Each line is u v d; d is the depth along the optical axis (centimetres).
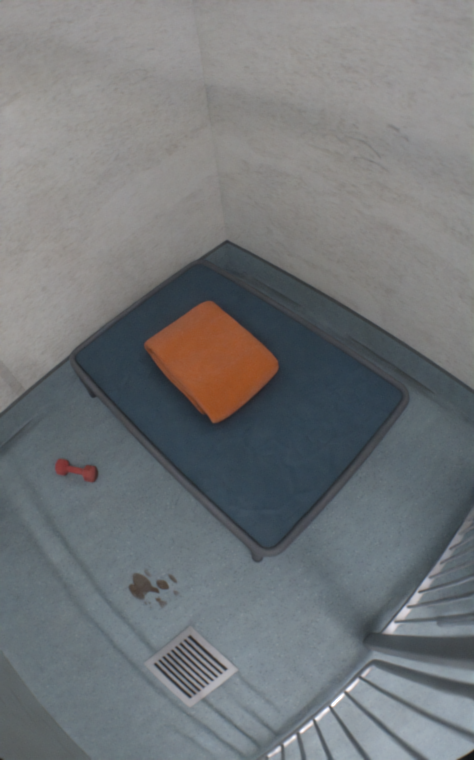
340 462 97.2
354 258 116.5
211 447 103.3
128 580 99.6
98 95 86.9
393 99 71.2
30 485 118.7
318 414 105.7
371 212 100.0
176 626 91.1
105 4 68.1
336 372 112.7
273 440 102.8
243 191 133.0
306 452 99.8
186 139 117.1
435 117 66.9
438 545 95.5
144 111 100.1
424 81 62.2
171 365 110.8
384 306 119.8
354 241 111.9
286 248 137.4
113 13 71.6
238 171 127.5
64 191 98.5
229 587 96.9
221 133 119.6
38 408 134.7
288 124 98.6
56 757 52.8
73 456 124.1
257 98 98.7
